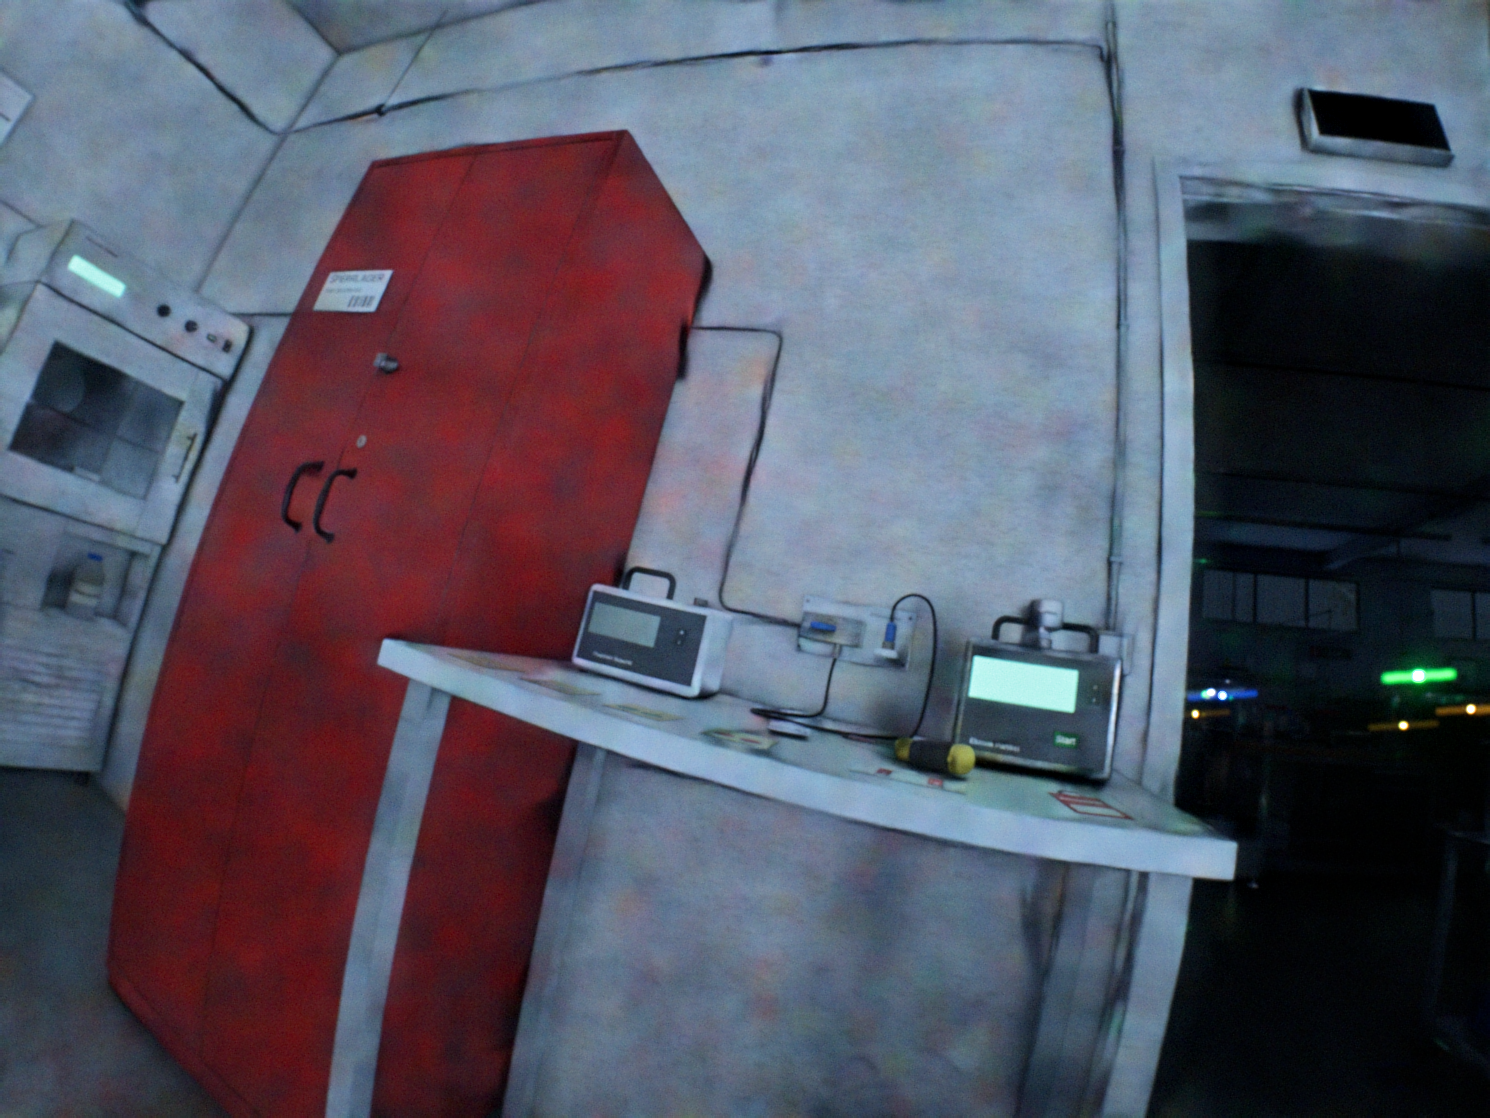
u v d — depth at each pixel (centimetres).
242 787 81.9
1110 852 46.9
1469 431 541.6
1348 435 613.7
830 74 166.3
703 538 125.3
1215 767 424.5
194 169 206.0
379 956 60.9
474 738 88.5
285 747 82.4
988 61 155.3
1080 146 139.0
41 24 139.7
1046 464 114.9
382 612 86.9
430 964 77.5
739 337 140.9
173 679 93.0
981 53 156.9
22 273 131.7
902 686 106.6
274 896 73.6
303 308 119.1
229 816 80.2
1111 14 150.3
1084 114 142.1
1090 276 126.5
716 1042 89.8
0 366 115.8
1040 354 123.0
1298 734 538.4
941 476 118.8
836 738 81.8
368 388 104.9
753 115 166.9
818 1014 88.8
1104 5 154.5
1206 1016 159.7
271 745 83.1
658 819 107.0
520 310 101.9
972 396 123.1
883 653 104.7
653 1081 88.6
